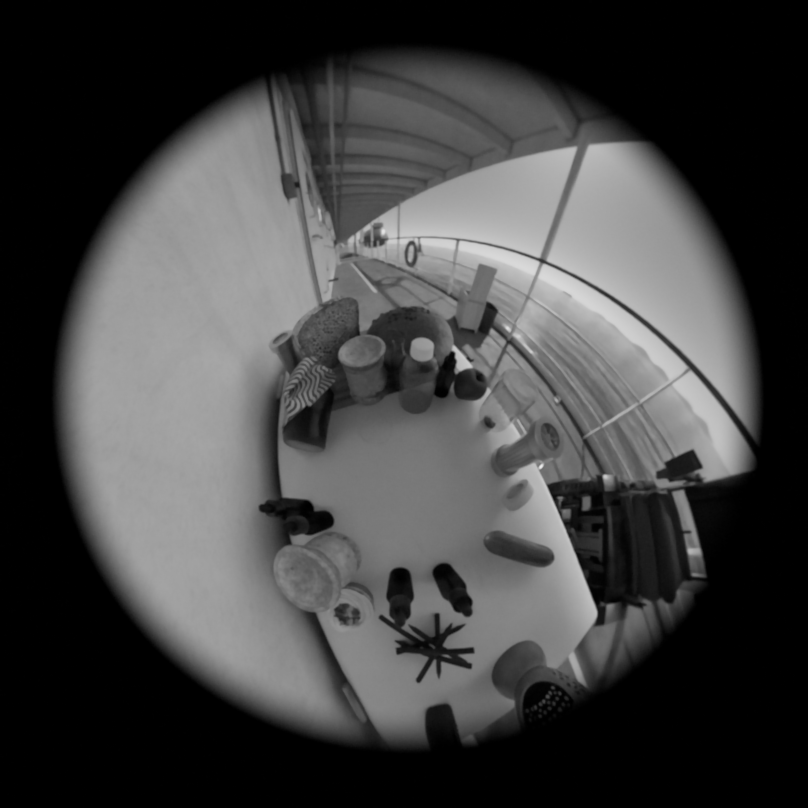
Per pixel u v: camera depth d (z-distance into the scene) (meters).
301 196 0.343
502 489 0.211
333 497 0.199
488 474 0.229
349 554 0.123
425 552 0.156
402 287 2.442
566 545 0.121
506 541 0.131
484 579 0.119
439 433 0.273
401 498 0.208
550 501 0.183
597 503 0.385
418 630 0.065
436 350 0.296
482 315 1.498
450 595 0.076
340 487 0.210
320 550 0.099
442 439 0.267
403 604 0.066
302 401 0.193
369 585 0.117
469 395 0.273
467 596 0.067
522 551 0.116
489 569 0.129
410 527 0.181
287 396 0.189
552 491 0.537
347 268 4.286
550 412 1.022
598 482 0.315
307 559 0.081
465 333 1.561
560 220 0.379
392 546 0.161
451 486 0.220
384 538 0.168
